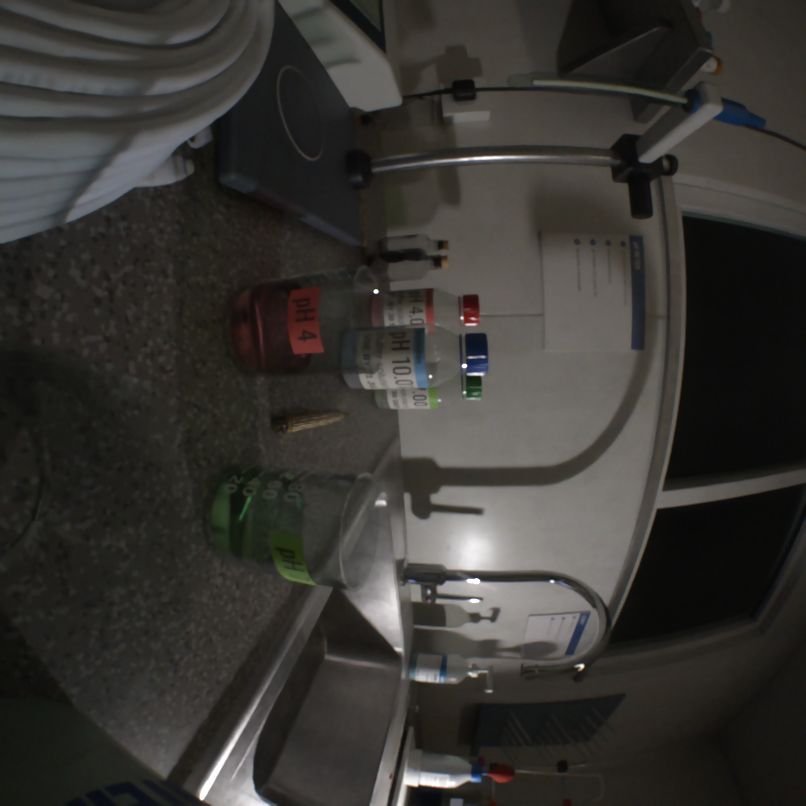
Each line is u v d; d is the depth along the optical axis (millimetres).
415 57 427
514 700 753
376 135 408
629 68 310
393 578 479
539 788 801
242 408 152
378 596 494
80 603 56
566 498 568
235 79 58
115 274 79
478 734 744
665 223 414
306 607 190
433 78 435
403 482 624
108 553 71
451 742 902
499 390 548
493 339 530
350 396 313
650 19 220
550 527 587
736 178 355
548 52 378
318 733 359
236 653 120
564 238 465
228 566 129
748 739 484
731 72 281
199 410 122
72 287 64
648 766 713
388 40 179
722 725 669
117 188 53
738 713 628
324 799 244
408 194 500
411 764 424
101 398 77
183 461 111
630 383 497
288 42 126
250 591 142
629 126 388
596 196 438
